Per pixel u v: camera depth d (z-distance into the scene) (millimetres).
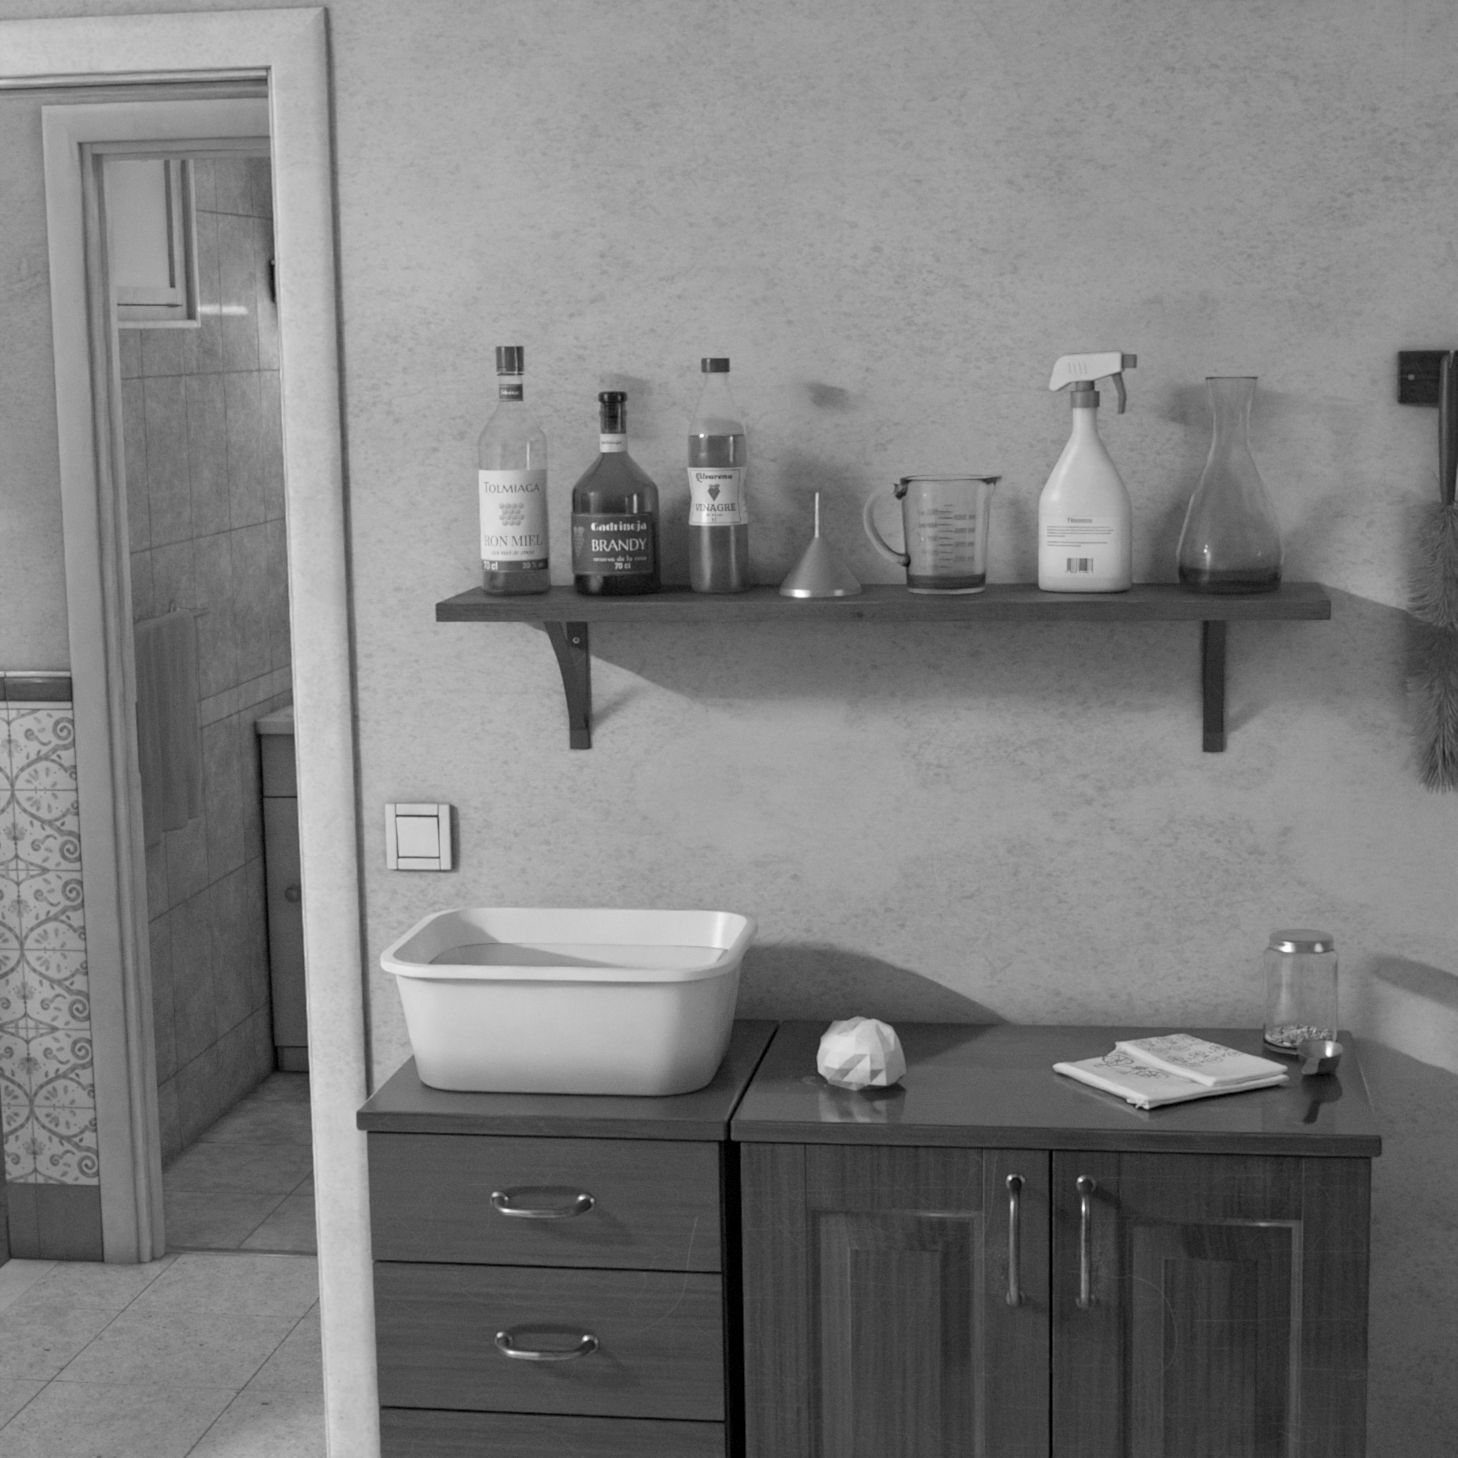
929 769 3259
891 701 3254
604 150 3206
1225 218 3112
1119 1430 2895
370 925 3394
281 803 6294
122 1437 4286
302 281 3270
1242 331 3128
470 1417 3003
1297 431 3136
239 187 6132
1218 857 3224
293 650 3355
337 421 3294
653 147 3197
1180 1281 2861
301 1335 4714
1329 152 3084
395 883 3381
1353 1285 2833
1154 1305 2871
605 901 3344
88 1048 5042
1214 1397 2874
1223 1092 2950
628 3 3176
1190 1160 2839
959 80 3133
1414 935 3203
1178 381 3147
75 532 4891
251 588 6232
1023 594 3074
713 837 3312
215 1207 5416
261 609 6303
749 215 3192
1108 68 3106
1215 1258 2852
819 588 3092
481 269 3249
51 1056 5055
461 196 3239
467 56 3213
